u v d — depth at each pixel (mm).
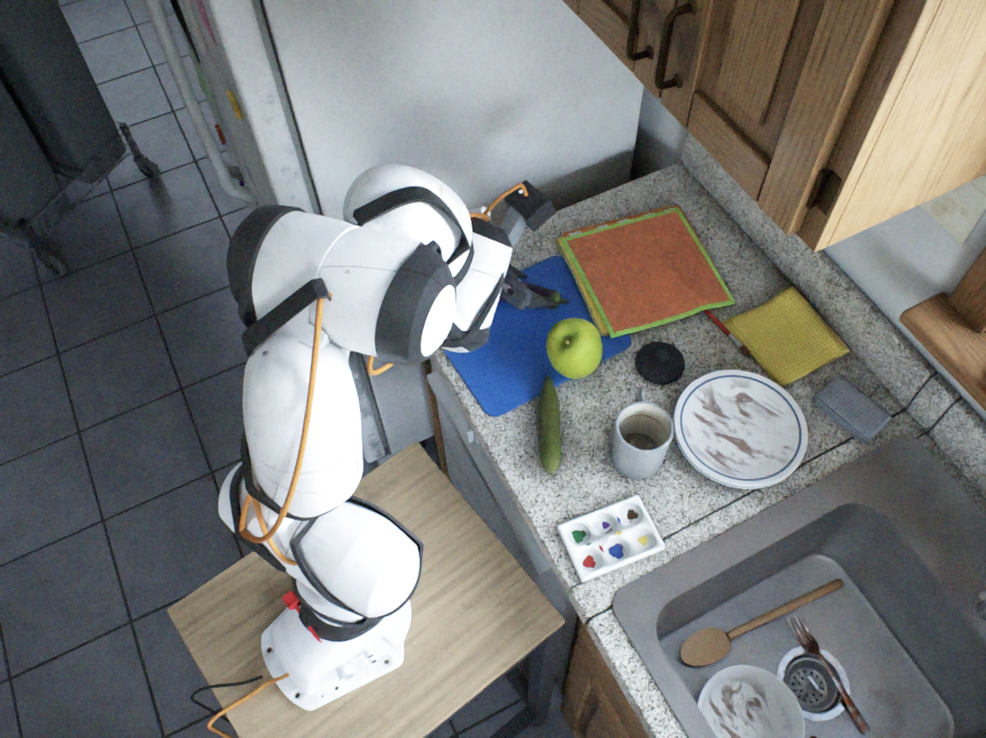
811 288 1391
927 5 637
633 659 1103
